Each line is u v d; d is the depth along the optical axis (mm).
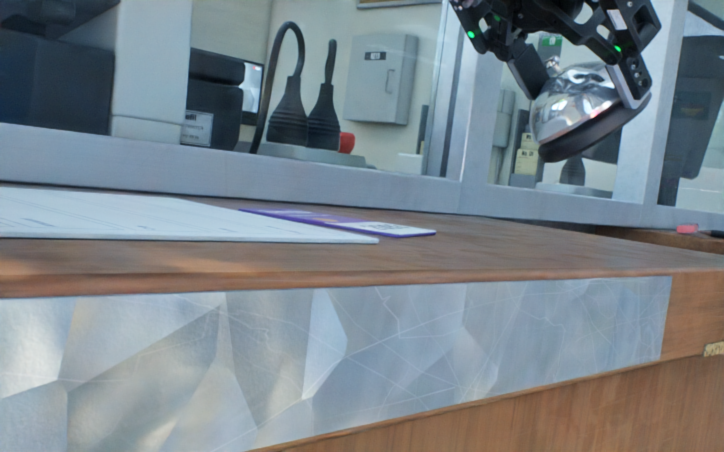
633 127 940
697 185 2263
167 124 606
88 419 167
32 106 531
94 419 168
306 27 3663
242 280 194
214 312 187
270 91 621
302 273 210
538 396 367
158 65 595
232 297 190
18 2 555
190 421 186
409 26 3233
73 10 559
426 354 249
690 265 413
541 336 299
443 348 255
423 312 245
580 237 556
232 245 249
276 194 525
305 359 211
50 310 157
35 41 526
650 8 455
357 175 577
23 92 526
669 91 937
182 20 606
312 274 212
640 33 458
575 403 395
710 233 915
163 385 179
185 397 184
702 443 540
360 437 280
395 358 238
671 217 997
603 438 425
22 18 578
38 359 157
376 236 351
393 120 3164
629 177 941
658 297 373
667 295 381
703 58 1278
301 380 211
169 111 605
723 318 446
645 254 458
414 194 627
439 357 254
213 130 822
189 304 181
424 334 246
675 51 933
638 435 459
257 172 510
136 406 175
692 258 475
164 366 179
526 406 361
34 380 157
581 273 319
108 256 194
